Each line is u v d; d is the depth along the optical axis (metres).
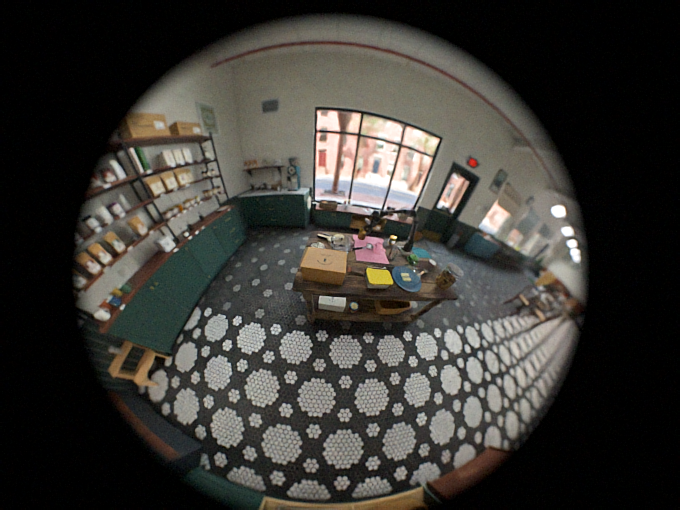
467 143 1.260
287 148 1.900
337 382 0.967
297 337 1.249
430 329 1.363
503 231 2.388
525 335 1.044
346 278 0.852
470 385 0.787
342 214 2.649
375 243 1.169
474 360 0.988
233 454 0.372
